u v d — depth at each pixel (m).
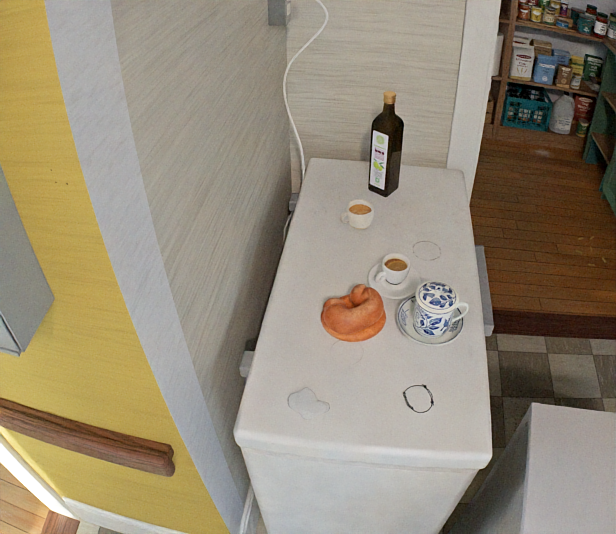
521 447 0.883
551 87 3.021
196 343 0.913
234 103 1.011
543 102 3.111
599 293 2.274
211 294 0.985
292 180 1.765
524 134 3.313
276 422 0.898
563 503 0.729
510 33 2.839
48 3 0.375
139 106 0.603
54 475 1.211
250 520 1.402
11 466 1.215
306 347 1.028
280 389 0.952
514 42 3.046
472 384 0.952
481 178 3.002
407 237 1.280
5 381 0.860
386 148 1.304
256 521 1.497
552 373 1.942
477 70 1.393
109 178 0.552
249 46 1.064
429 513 1.033
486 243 2.555
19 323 0.558
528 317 2.171
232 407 1.200
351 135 1.621
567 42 3.058
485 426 0.880
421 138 1.591
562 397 1.850
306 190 1.431
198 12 0.745
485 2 1.252
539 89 3.320
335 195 1.413
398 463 0.873
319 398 0.937
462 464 0.855
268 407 0.922
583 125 3.166
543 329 2.115
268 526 1.231
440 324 0.998
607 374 1.914
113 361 0.718
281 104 1.472
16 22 0.383
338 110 1.569
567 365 1.967
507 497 0.873
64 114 0.447
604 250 2.512
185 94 0.749
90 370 0.751
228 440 1.176
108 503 1.267
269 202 1.444
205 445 0.992
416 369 0.984
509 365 1.986
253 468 0.970
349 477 0.937
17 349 0.556
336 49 1.436
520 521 0.736
